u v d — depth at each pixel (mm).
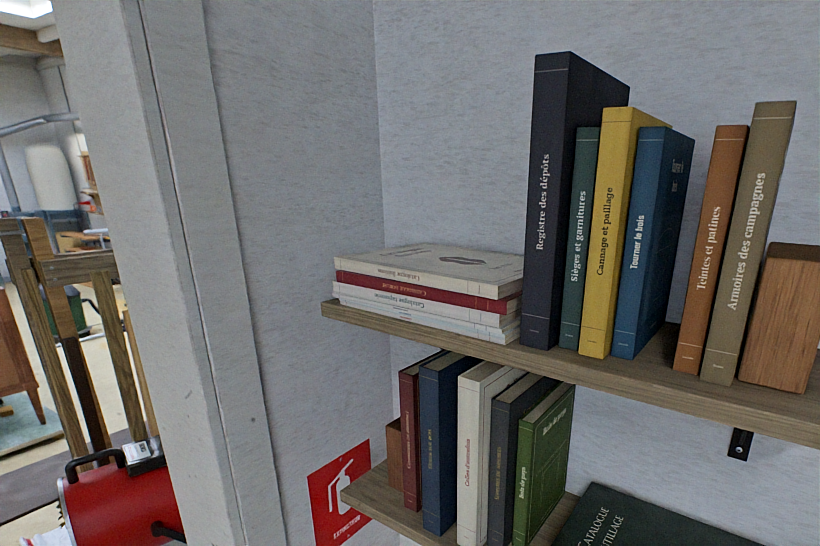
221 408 633
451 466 664
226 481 663
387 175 807
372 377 900
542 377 650
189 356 597
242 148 599
